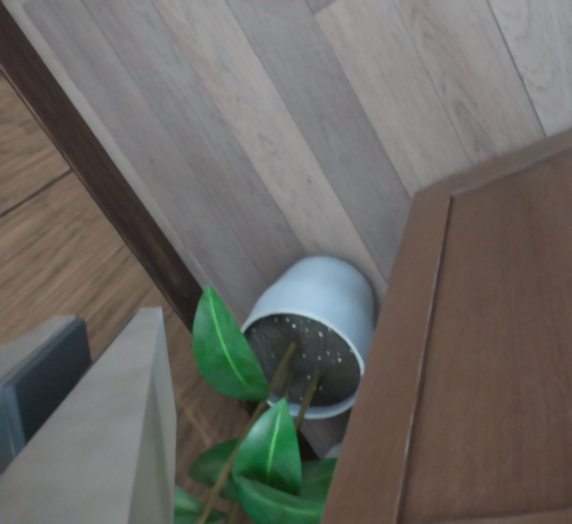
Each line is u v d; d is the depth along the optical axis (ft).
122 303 3.821
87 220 3.809
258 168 3.873
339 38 3.316
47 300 3.368
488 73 3.179
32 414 0.308
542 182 2.647
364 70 3.362
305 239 4.036
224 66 3.596
